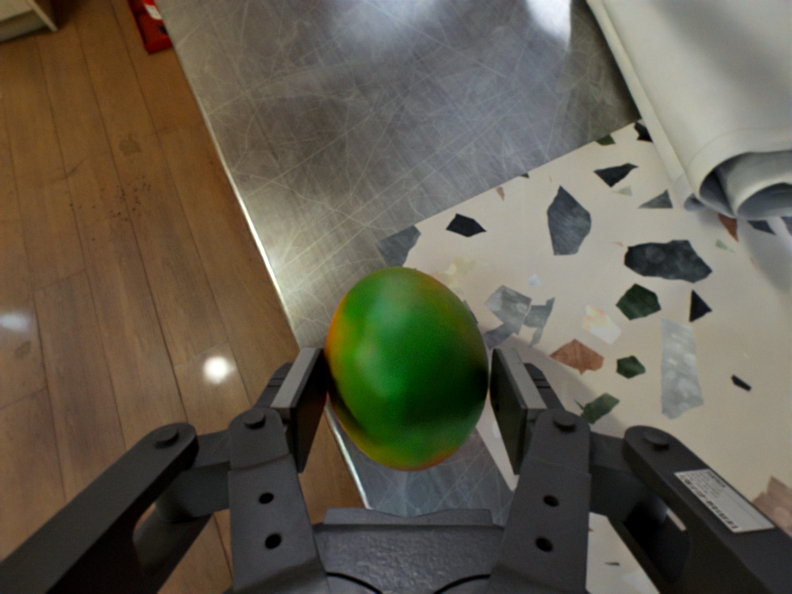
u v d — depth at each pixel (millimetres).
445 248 222
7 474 1061
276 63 286
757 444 178
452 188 239
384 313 124
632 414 185
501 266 217
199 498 93
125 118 1517
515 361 126
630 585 162
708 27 201
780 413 182
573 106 257
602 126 250
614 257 215
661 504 88
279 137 261
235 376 1126
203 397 1109
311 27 299
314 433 126
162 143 1461
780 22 194
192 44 299
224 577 948
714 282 207
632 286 208
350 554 66
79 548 66
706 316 200
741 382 188
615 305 205
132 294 1239
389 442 116
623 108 254
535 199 231
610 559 165
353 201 239
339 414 129
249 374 1126
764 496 170
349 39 292
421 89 270
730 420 182
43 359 1177
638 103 238
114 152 1457
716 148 155
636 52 212
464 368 126
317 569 55
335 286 219
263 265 1252
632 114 252
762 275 207
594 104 257
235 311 1199
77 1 1800
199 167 1410
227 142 262
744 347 194
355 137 257
